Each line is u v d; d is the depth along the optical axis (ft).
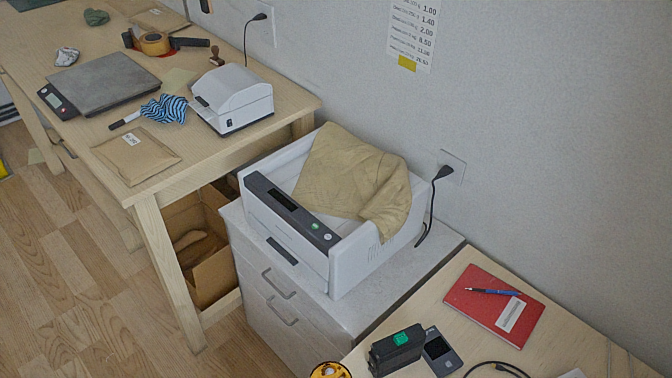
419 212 4.237
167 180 4.205
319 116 5.424
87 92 4.981
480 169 4.018
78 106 4.791
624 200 3.205
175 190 4.680
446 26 3.583
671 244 3.112
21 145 9.148
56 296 6.705
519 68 3.308
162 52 5.765
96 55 5.784
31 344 6.173
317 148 4.529
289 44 5.181
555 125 3.314
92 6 6.824
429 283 4.054
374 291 4.064
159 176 4.213
